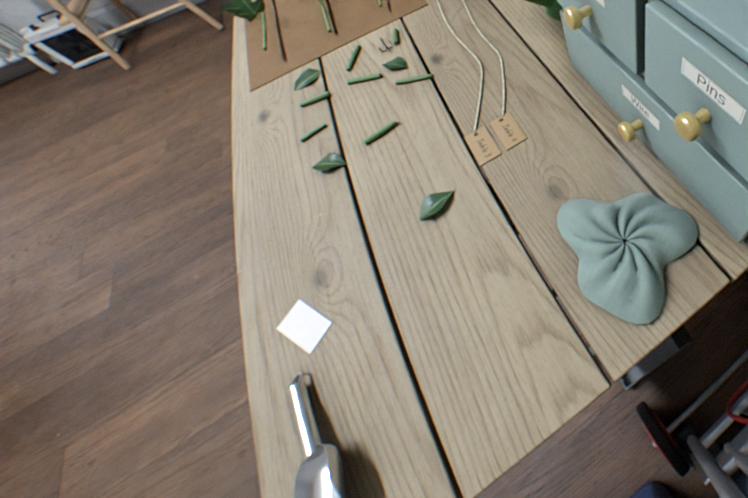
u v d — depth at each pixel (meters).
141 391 0.835
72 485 0.709
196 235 1.109
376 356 0.294
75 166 1.279
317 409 0.268
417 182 0.397
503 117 0.449
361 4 0.605
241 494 0.723
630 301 0.312
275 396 0.272
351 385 0.279
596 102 0.462
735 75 0.220
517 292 0.329
